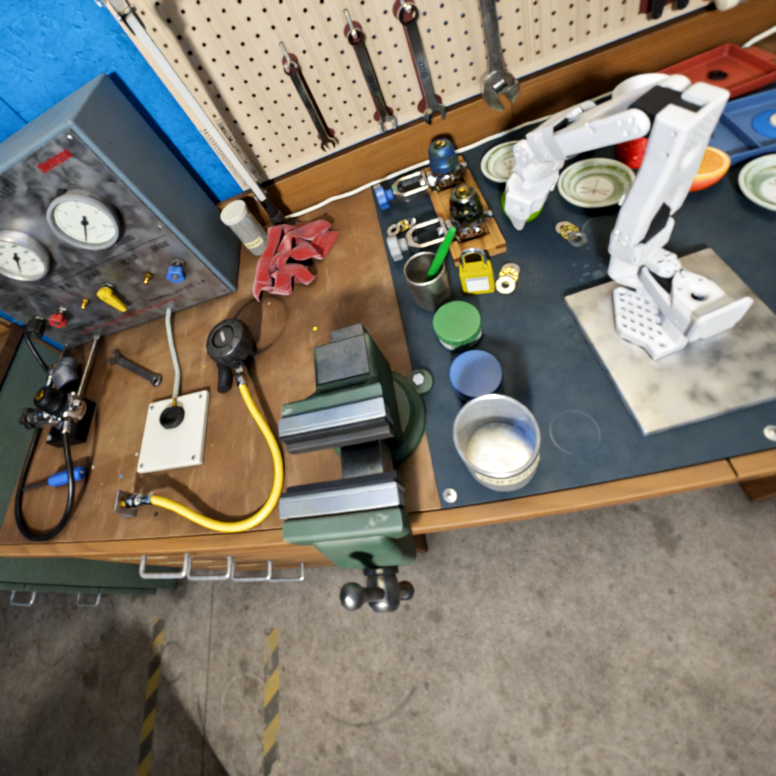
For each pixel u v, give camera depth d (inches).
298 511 12.77
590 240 20.18
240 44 22.43
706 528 34.55
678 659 30.51
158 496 21.60
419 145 28.13
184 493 22.33
